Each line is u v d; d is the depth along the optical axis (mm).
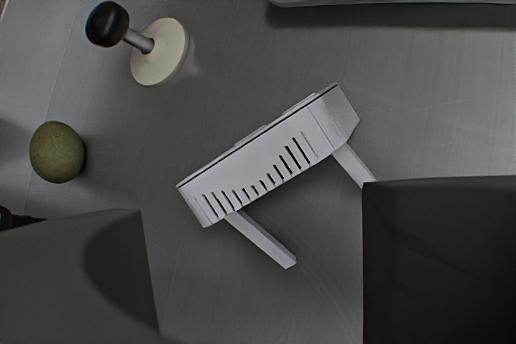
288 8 425
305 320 364
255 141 284
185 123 459
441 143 338
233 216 339
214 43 460
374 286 87
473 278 56
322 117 280
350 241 359
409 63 360
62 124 501
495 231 51
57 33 576
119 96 514
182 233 437
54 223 65
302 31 413
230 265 406
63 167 479
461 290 58
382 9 379
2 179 541
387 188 73
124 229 56
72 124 547
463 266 57
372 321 90
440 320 62
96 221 55
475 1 317
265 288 386
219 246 415
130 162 486
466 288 57
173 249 439
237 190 295
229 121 433
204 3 477
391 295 73
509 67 320
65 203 528
